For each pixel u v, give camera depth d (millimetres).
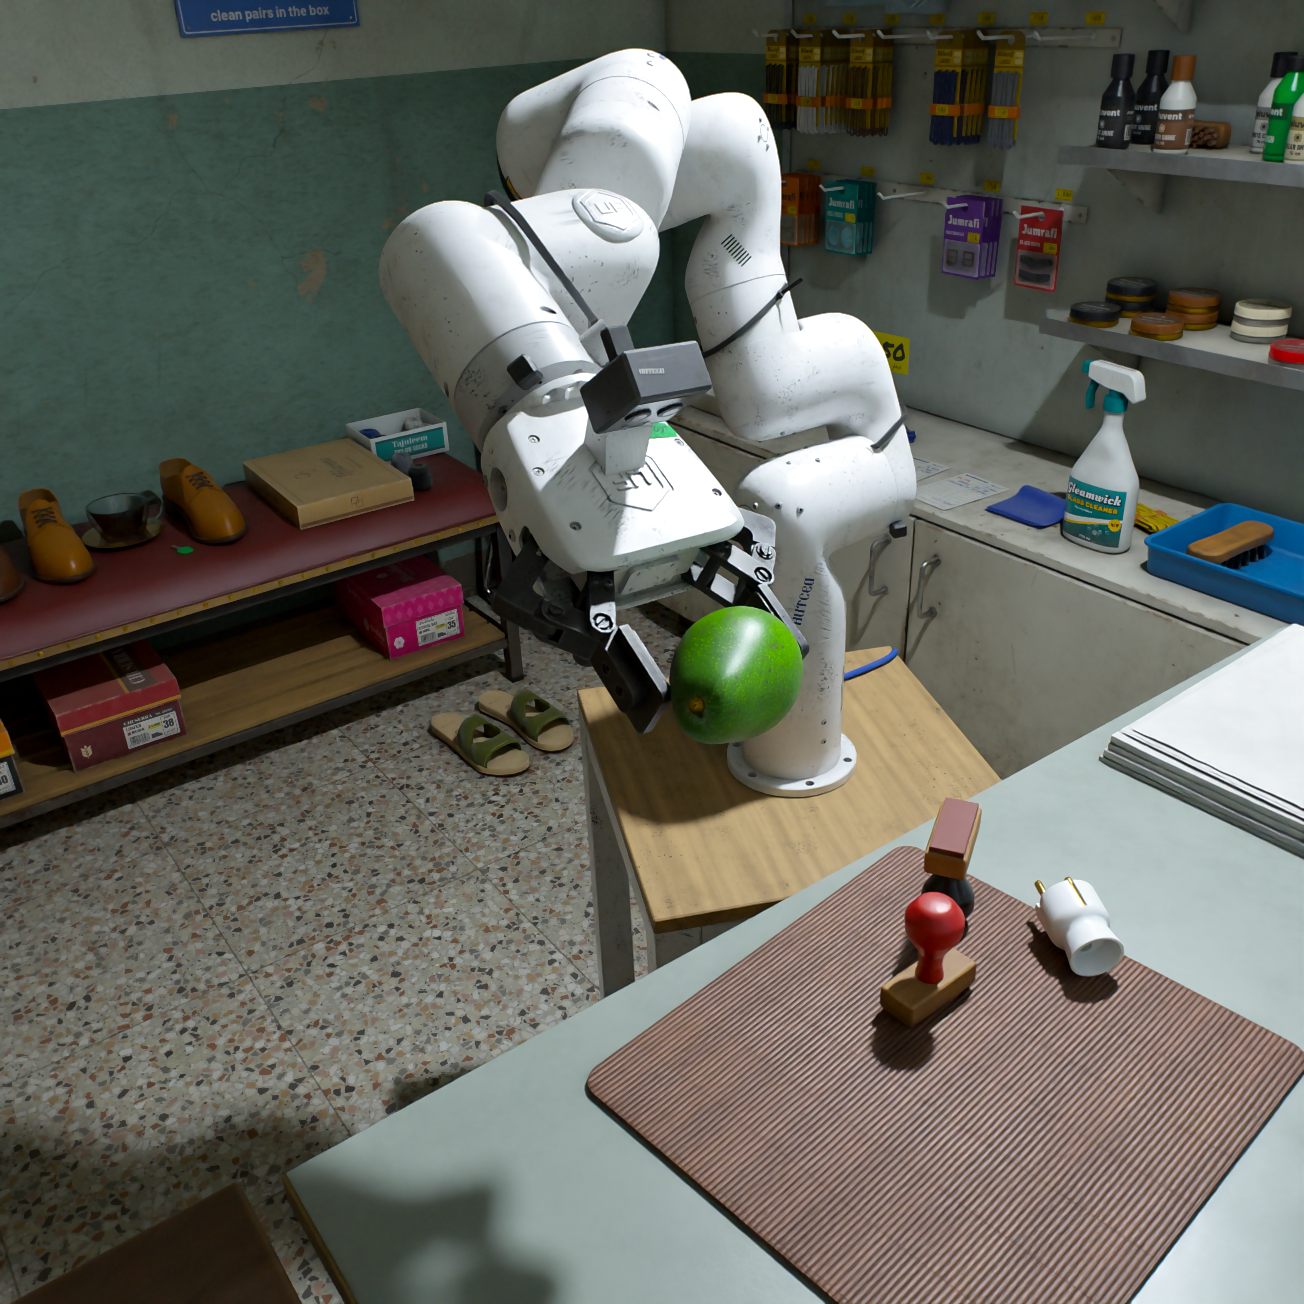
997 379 2272
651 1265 570
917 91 2217
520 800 2241
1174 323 1803
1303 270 1769
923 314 2366
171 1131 1620
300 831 2187
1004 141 2024
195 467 2262
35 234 2167
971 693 2046
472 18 2480
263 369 2493
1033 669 1919
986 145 2135
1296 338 1792
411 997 1816
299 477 2352
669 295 3014
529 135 884
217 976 1872
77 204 2188
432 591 2477
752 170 976
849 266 2484
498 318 610
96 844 2179
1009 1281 552
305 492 2280
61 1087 1694
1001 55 1985
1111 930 752
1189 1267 558
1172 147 1712
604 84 830
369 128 2440
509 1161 624
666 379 536
